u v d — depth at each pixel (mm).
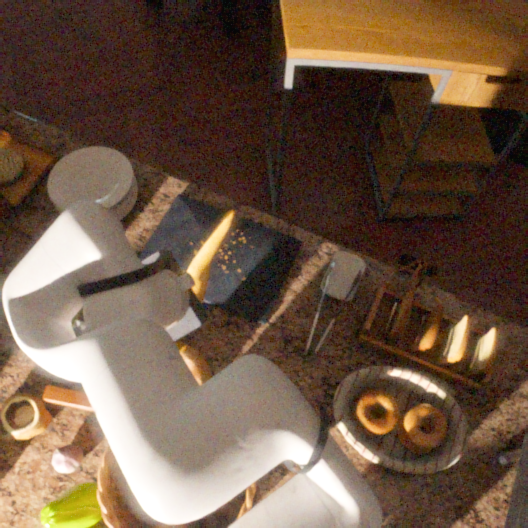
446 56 1427
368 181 2391
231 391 310
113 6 2462
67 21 2342
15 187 954
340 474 338
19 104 2079
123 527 611
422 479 977
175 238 1031
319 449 325
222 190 2169
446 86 1527
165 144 2190
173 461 289
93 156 992
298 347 1019
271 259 1069
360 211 2309
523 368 1135
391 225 2322
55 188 939
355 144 2466
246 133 2327
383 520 927
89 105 2172
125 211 1009
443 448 972
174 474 287
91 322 406
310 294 1071
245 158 2267
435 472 989
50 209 992
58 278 395
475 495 990
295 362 1005
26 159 985
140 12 2491
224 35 2567
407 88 2054
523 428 1076
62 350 342
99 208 409
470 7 1584
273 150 2325
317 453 325
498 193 2585
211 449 295
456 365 1081
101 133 2128
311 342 1030
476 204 2512
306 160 2349
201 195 1098
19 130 1045
